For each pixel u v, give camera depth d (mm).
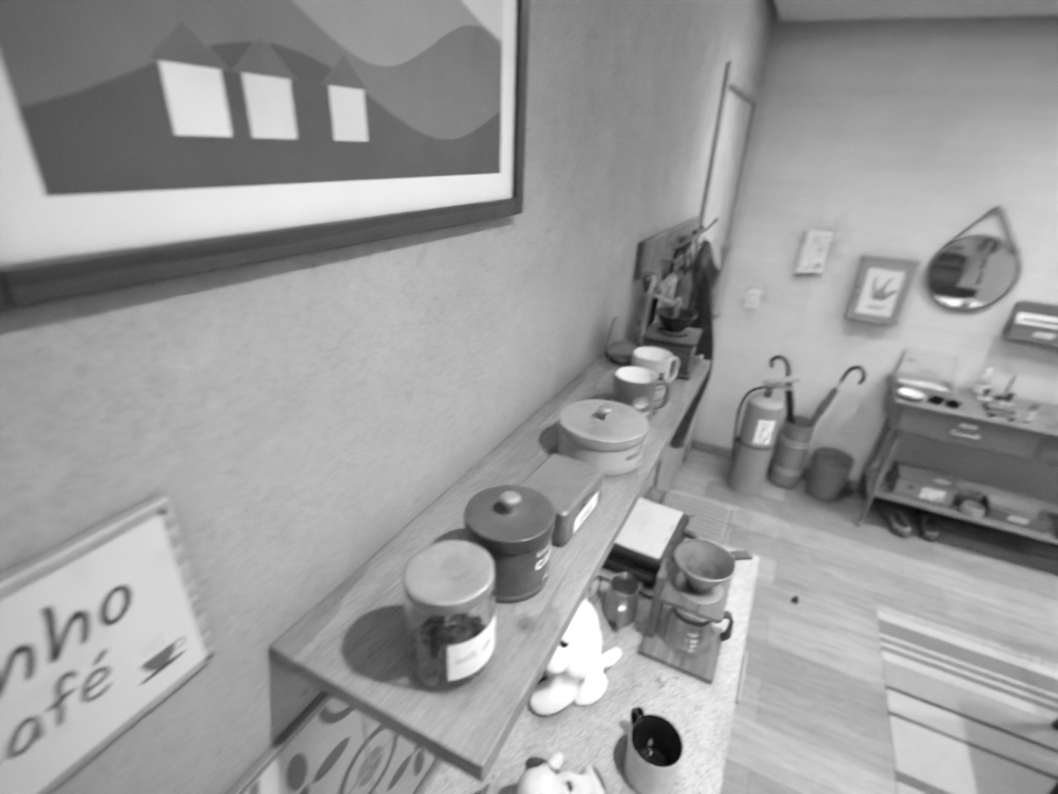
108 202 315
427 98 538
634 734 947
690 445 3647
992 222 2593
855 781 1795
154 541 389
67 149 293
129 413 365
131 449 372
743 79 2157
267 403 465
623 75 1030
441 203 597
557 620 581
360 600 591
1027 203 2513
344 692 499
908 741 1925
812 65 2665
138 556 381
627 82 1057
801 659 2218
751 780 1780
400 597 598
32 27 269
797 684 2112
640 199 1319
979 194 2575
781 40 2681
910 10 2296
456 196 619
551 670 969
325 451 542
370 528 640
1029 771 1853
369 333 560
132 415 367
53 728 356
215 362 413
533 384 985
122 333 350
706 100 1716
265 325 445
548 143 819
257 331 440
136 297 353
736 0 1772
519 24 646
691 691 1102
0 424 304
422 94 530
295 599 553
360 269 528
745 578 1402
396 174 524
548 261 919
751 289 3173
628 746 923
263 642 527
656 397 1087
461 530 705
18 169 277
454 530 704
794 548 2841
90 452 349
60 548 340
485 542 562
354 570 631
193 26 334
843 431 3256
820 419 3289
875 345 3008
